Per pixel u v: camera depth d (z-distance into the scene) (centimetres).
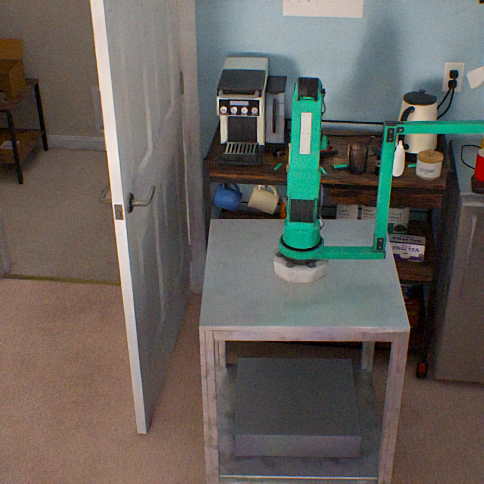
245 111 287.5
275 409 279.4
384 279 250.5
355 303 240.5
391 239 313.8
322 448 271.8
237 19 309.2
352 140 315.7
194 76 322.0
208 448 258.9
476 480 284.2
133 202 256.2
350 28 305.2
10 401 320.6
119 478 287.3
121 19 237.3
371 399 298.7
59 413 314.7
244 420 275.2
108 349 346.2
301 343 330.3
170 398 320.7
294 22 306.9
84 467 291.8
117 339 351.7
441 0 295.4
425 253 319.3
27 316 366.3
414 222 338.9
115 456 295.9
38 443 301.8
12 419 312.3
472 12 296.2
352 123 320.2
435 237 347.9
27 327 359.6
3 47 469.4
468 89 311.6
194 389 324.8
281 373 294.7
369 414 290.8
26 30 472.3
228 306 240.2
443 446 297.6
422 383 325.8
